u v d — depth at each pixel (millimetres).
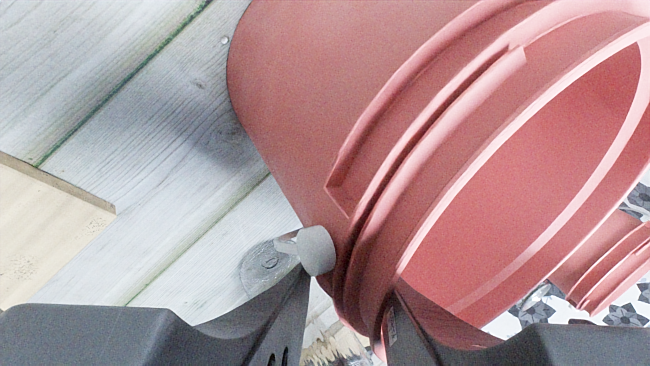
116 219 272
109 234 277
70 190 233
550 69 90
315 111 143
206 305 387
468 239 232
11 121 203
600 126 180
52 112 210
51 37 190
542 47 96
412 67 108
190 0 211
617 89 161
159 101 237
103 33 200
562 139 200
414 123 96
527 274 210
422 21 126
